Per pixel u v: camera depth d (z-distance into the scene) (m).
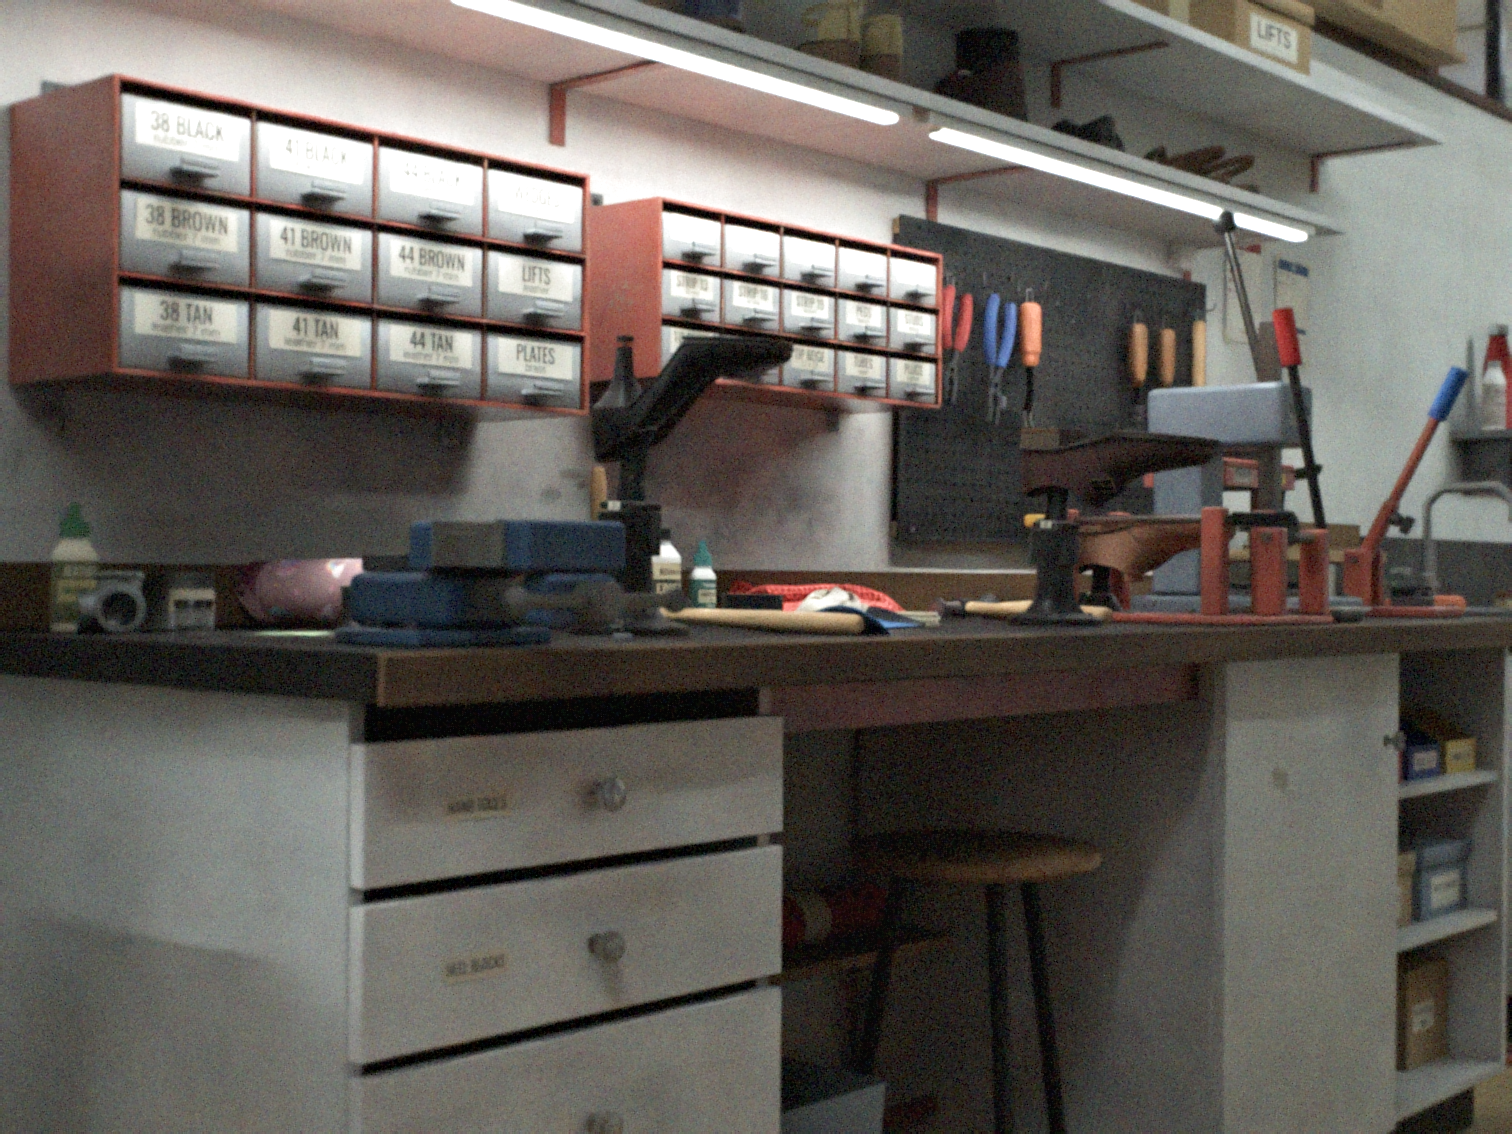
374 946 1.621
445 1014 1.677
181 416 2.216
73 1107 1.895
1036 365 3.376
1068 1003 2.837
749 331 2.677
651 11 2.337
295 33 2.326
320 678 1.614
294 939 1.669
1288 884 2.817
